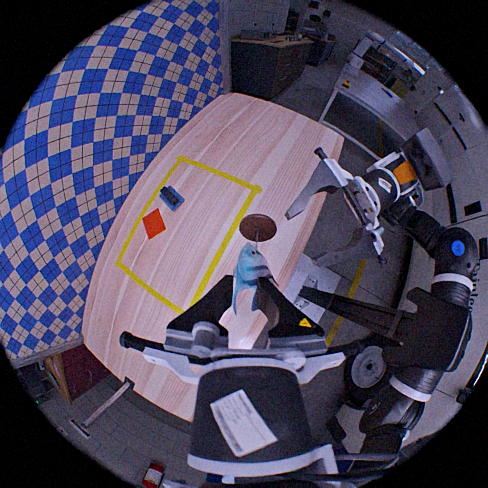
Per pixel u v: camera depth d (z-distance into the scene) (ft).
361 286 4.230
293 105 5.129
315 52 4.891
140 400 3.282
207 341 0.242
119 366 1.464
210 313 0.350
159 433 2.470
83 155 0.827
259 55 2.794
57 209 0.780
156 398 1.429
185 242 1.763
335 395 3.666
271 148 1.980
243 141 1.978
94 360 2.036
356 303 1.169
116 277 1.659
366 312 0.993
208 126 2.002
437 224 0.533
